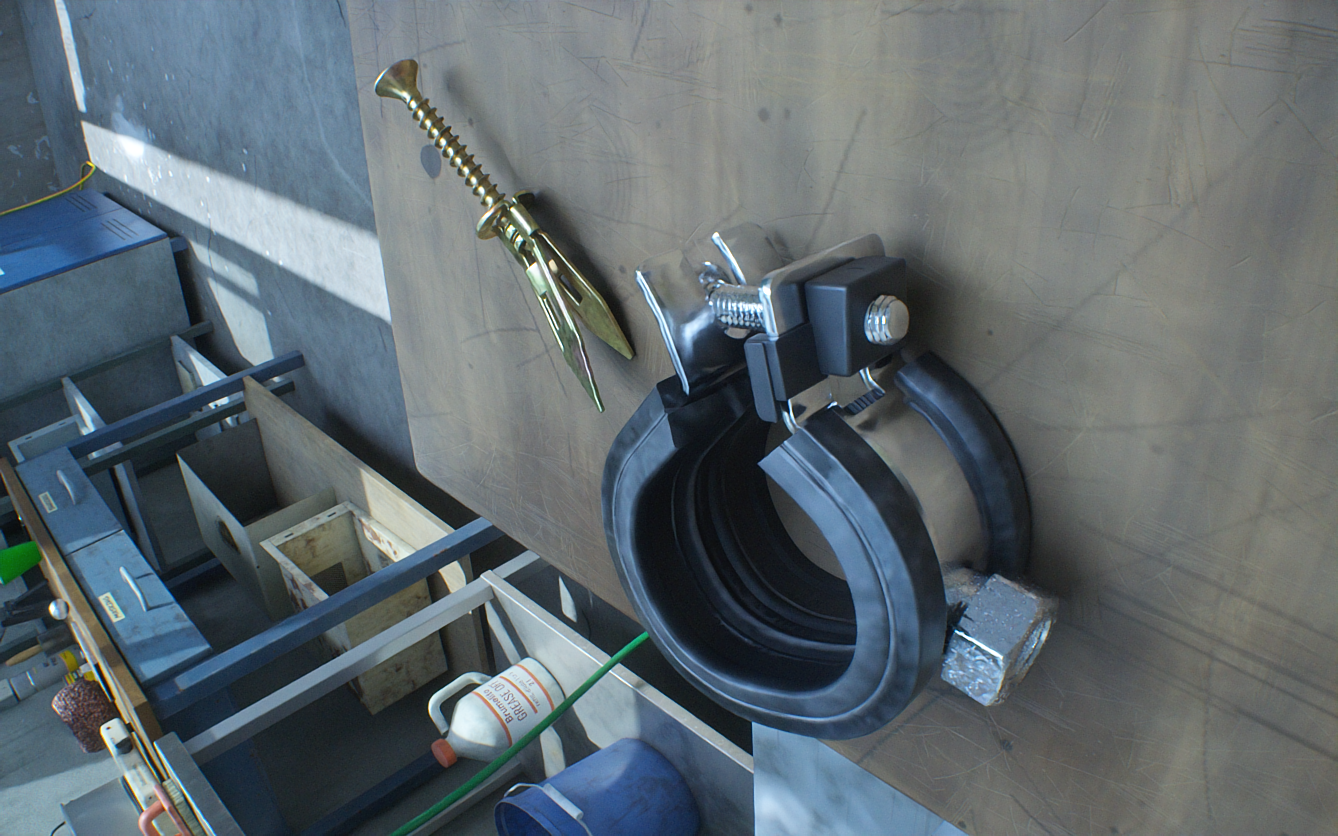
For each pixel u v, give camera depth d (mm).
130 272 3014
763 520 160
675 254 126
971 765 150
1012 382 119
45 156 4377
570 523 212
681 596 148
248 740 1742
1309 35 78
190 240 3093
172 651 1614
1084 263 106
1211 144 90
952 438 120
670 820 1529
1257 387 96
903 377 124
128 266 3002
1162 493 109
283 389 2802
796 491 112
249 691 2351
